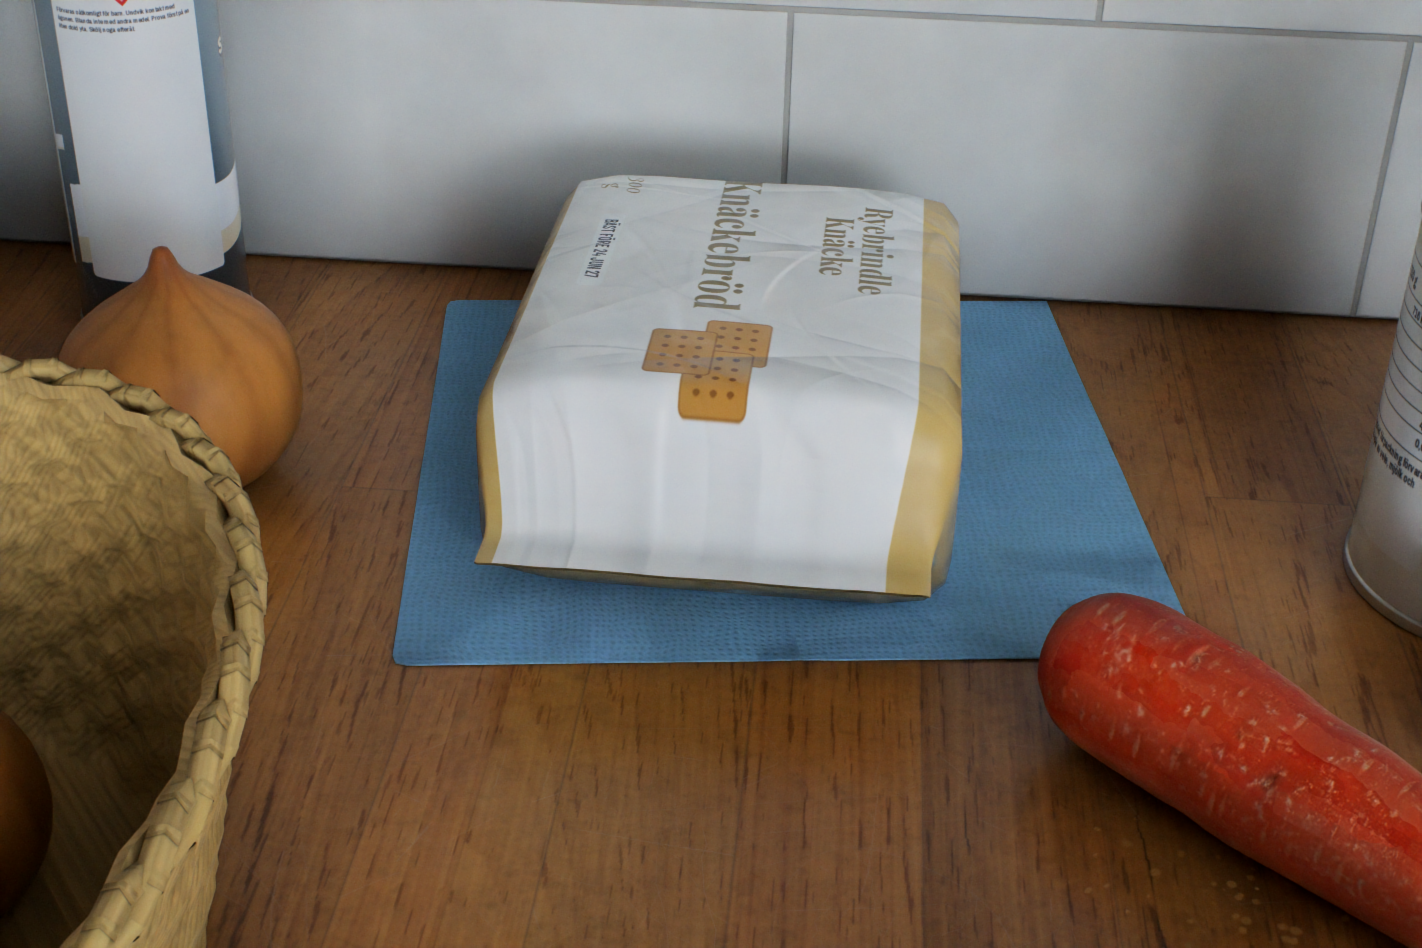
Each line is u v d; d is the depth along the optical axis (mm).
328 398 606
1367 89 629
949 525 488
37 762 394
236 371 529
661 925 411
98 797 433
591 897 418
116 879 295
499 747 461
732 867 427
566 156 665
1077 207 658
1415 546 501
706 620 506
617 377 486
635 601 512
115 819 427
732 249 554
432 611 507
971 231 666
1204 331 660
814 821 440
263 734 463
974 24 629
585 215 577
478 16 642
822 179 661
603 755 459
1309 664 496
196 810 314
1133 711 431
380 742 461
